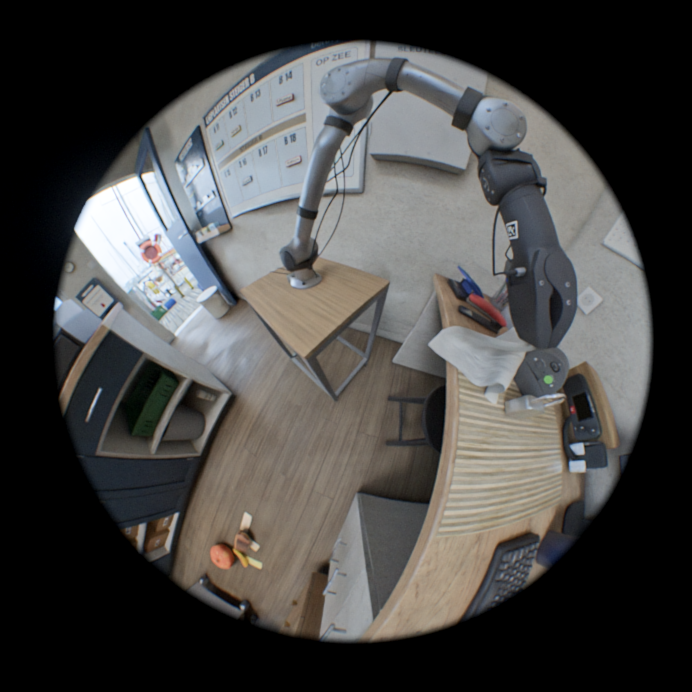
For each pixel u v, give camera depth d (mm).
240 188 376
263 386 853
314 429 720
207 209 466
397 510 358
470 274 485
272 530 301
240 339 1090
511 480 74
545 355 108
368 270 703
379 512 334
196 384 684
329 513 422
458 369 195
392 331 1053
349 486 529
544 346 76
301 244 272
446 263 504
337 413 787
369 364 997
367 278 416
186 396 610
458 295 317
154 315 1231
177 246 668
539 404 93
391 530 226
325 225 549
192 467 335
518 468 81
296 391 855
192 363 601
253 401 780
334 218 508
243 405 753
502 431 125
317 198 182
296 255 278
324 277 414
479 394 167
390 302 833
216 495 341
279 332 275
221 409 628
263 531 283
